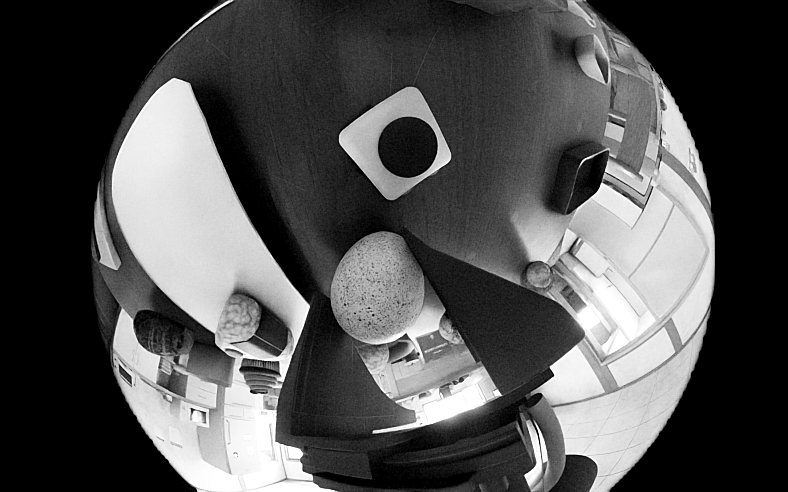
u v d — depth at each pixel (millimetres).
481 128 78
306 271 109
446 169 92
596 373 1045
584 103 66
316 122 56
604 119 77
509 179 110
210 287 75
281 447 1599
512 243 172
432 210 110
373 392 80
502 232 151
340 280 77
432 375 1353
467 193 108
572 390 1374
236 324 70
